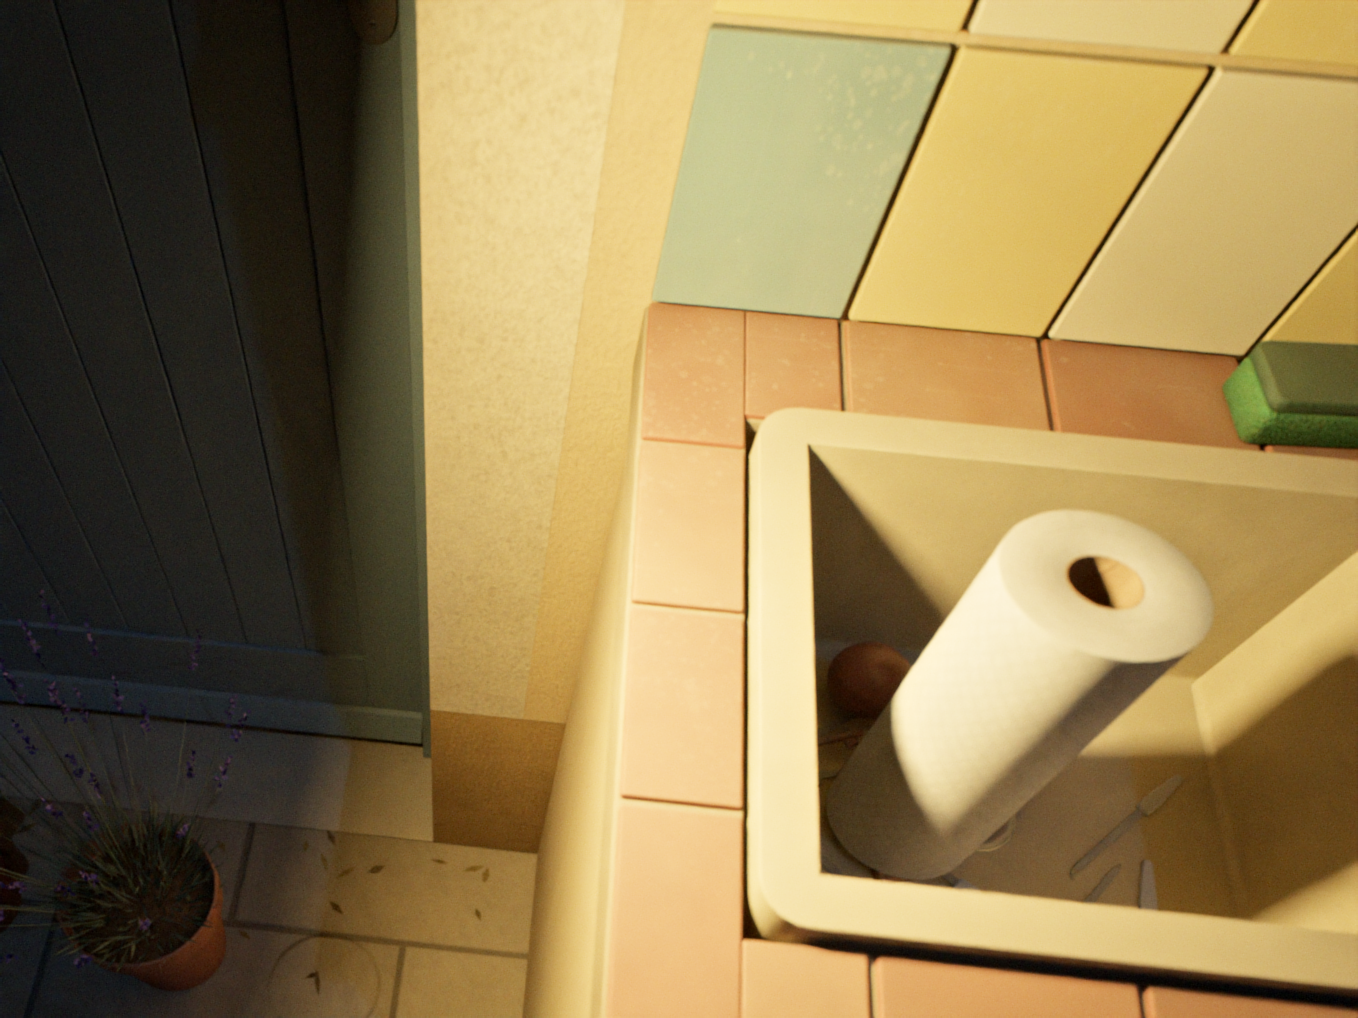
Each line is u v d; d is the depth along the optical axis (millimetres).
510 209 611
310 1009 1392
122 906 1245
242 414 1007
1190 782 721
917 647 755
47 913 1441
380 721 1495
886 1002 472
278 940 1431
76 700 1524
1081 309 622
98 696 1513
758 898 487
